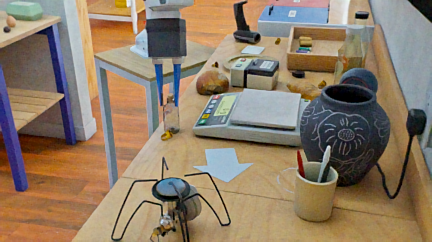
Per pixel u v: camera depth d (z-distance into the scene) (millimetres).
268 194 898
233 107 1154
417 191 847
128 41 4825
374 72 1504
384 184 924
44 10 2566
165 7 1035
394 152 1048
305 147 910
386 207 868
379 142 851
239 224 817
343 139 838
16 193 2411
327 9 2079
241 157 1022
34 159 2707
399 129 1062
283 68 1541
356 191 911
